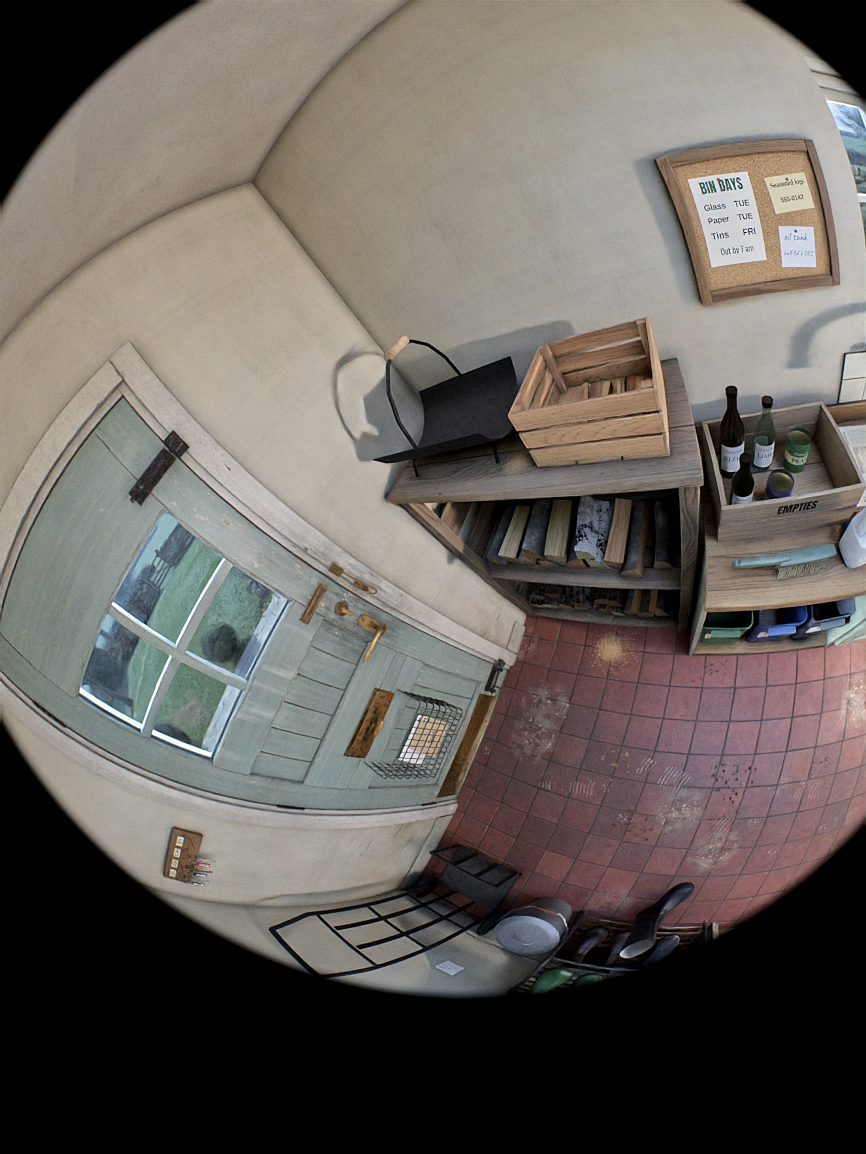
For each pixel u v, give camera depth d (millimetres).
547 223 584
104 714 212
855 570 319
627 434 540
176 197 399
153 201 333
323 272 877
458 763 1090
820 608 714
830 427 451
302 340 828
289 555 746
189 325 551
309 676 718
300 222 736
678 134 304
